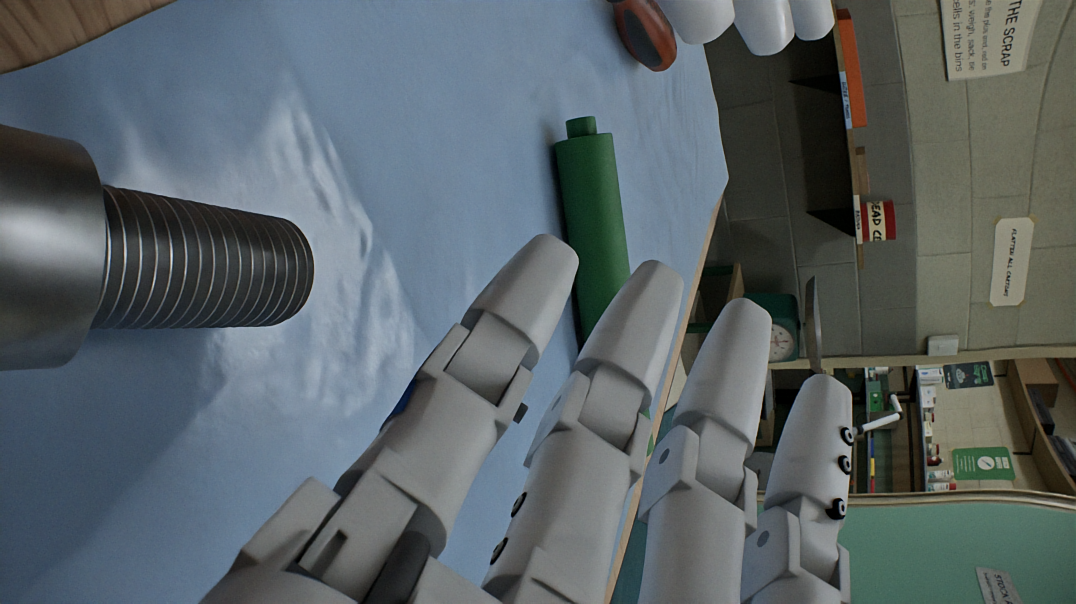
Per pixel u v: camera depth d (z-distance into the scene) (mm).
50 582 81
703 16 94
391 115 163
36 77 84
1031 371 3647
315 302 135
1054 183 1644
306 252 111
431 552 69
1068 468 3069
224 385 114
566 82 265
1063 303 1819
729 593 78
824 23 123
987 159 1692
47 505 82
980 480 3434
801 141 1924
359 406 146
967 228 1839
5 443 78
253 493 119
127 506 94
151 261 81
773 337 2034
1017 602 2067
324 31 143
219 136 117
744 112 1942
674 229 409
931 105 1691
